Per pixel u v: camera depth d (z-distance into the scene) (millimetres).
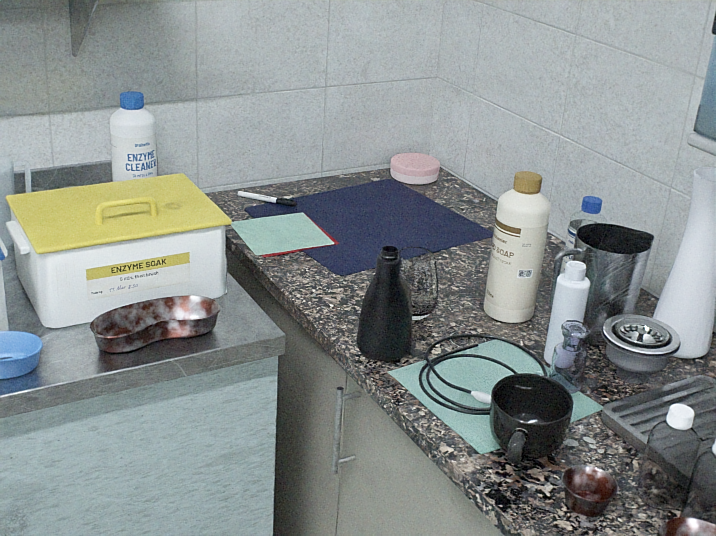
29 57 1781
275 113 2083
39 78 1806
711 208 1443
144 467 1538
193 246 1563
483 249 1877
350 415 1605
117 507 1545
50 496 1473
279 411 1886
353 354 1495
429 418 1352
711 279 1493
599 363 1515
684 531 1135
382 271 1407
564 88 1873
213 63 1964
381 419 1509
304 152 2160
